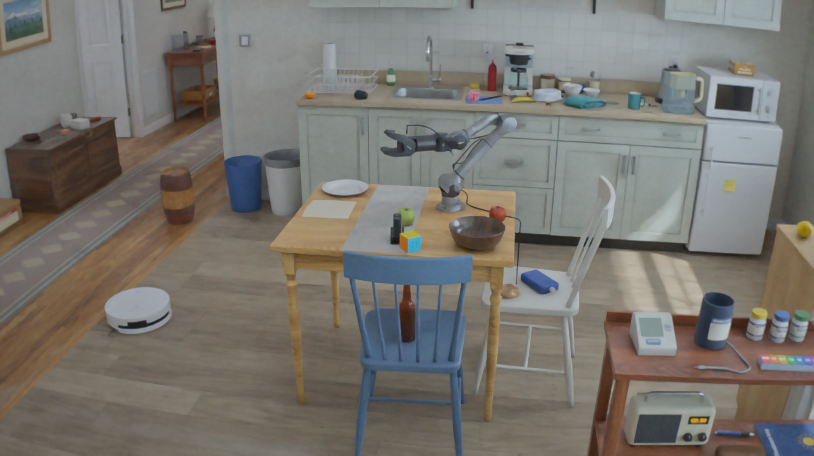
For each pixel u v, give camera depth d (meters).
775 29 3.854
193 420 2.706
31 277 3.860
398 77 4.632
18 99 4.855
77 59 5.619
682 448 1.949
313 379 3.010
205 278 3.915
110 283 3.827
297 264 2.593
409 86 4.544
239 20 4.663
